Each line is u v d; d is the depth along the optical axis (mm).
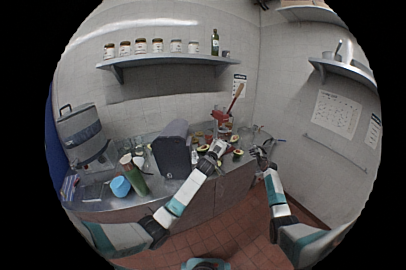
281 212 283
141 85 732
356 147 438
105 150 523
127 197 430
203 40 809
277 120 1210
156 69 740
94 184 407
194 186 361
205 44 835
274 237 207
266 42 1020
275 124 1247
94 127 423
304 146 952
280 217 264
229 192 844
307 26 534
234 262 582
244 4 759
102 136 499
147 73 718
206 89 1038
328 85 614
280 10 523
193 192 348
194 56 624
